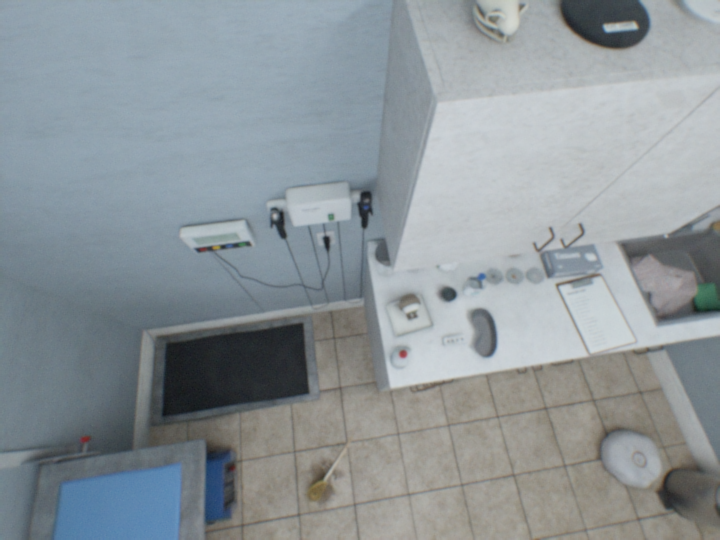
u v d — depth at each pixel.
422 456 2.153
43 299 1.553
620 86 0.525
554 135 0.607
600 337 1.536
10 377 1.354
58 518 1.286
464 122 0.544
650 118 0.604
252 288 1.912
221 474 1.865
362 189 1.203
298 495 2.068
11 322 1.389
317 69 0.771
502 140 0.598
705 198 0.950
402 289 1.614
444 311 1.577
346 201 1.127
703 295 1.787
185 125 0.855
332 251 1.637
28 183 0.951
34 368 1.463
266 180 1.092
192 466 1.358
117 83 0.731
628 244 1.736
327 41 0.717
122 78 0.723
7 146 0.832
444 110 0.515
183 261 1.502
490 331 1.540
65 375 1.617
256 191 1.135
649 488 2.103
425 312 1.570
